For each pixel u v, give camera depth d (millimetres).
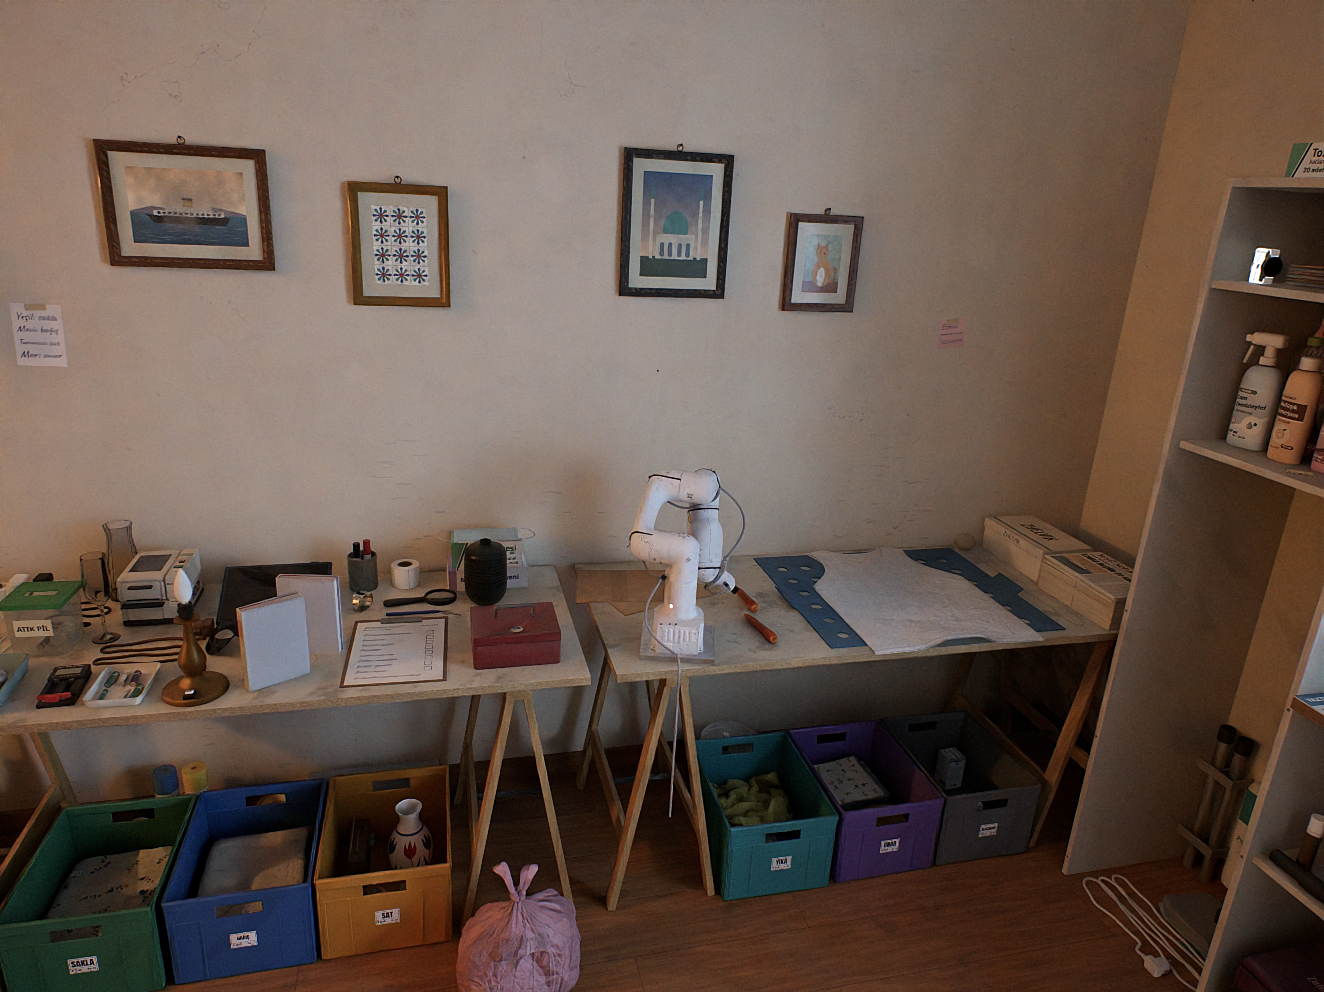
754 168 2475
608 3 2250
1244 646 2492
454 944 2259
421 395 2446
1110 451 3011
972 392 2881
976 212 2683
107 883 2234
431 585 2508
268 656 1949
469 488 2564
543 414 2549
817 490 2853
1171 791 2611
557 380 2527
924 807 2516
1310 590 2318
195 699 1879
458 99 2235
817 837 2446
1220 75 2551
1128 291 2906
